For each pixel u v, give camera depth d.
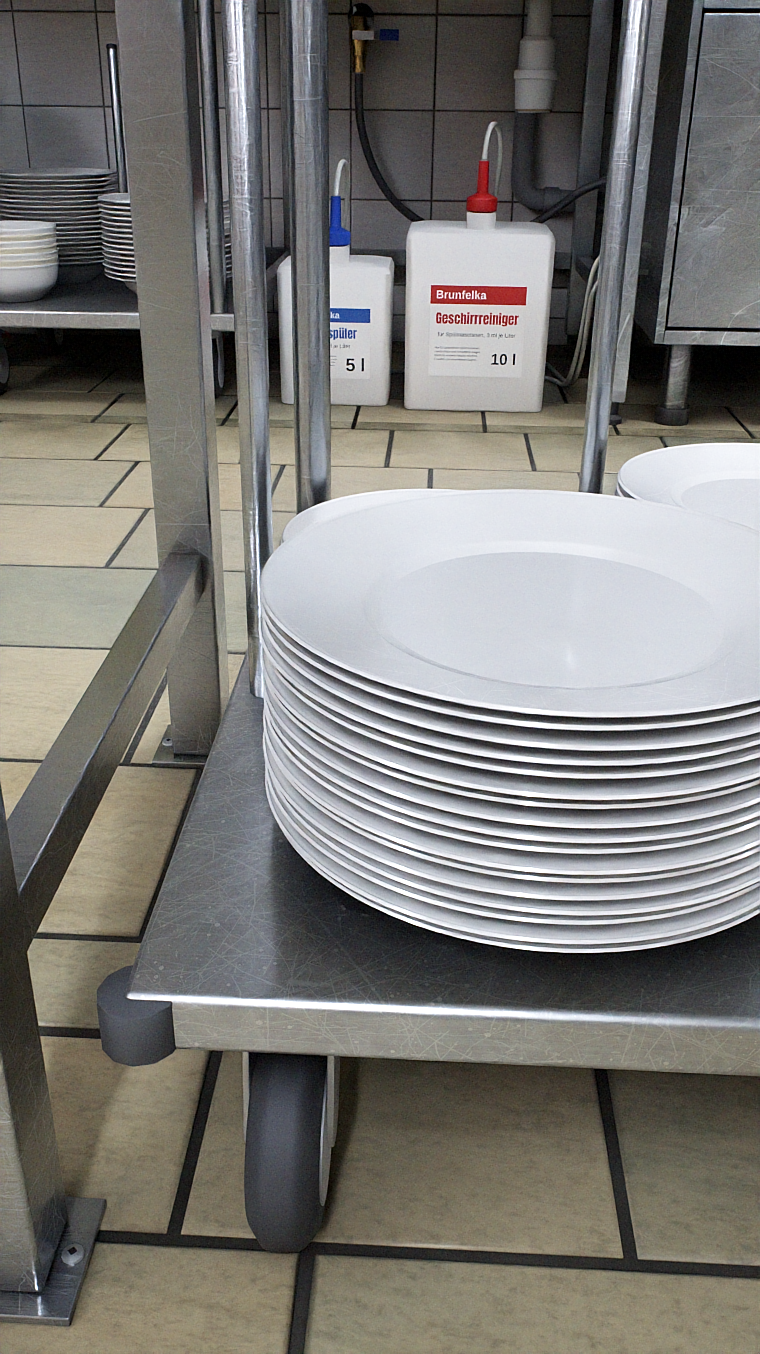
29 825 0.514
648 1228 0.530
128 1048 0.440
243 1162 0.560
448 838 0.442
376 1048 0.447
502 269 1.808
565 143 2.261
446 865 0.447
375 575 0.534
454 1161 0.562
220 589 0.855
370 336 1.884
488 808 0.422
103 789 0.588
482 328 1.849
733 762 0.411
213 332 1.888
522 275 1.811
